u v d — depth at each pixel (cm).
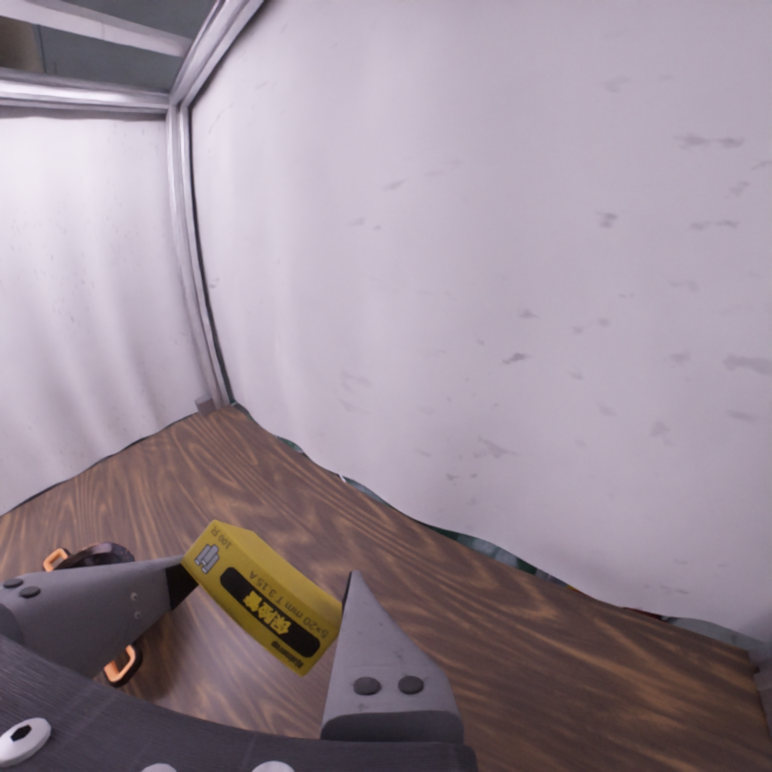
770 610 10.9
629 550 18.9
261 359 47.2
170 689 14.5
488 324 22.2
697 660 12.9
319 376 37.8
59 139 22.6
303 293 33.4
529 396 22.9
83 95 20.6
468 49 12.3
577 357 19.1
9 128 16.5
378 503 39.7
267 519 36.6
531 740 12.0
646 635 17.0
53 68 75.7
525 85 12.3
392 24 13.6
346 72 18.3
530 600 24.5
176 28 90.4
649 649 15.6
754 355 9.5
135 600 5.4
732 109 6.0
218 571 8.0
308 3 15.3
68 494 34.3
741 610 12.9
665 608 17.7
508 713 14.4
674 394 14.2
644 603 19.1
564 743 11.2
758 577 11.6
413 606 25.7
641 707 11.6
